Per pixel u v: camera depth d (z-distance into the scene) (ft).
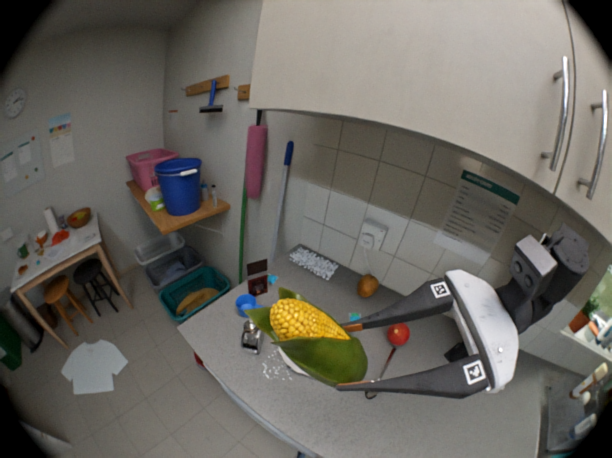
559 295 0.285
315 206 2.584
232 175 3.383
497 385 0.287
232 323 1.695
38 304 2.035
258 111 2.281
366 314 1.996
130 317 3.869
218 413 2.676
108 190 3.904
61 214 2.713
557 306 1.018
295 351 0.464
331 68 0.883
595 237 0.578
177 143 4.322
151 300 4.560
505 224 1.336
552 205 0.947
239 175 3.269
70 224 2.672
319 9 0.720
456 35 0.463
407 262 2.126
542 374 0.944
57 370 1.466
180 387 2.900
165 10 1.979
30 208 1.720
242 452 2.083
